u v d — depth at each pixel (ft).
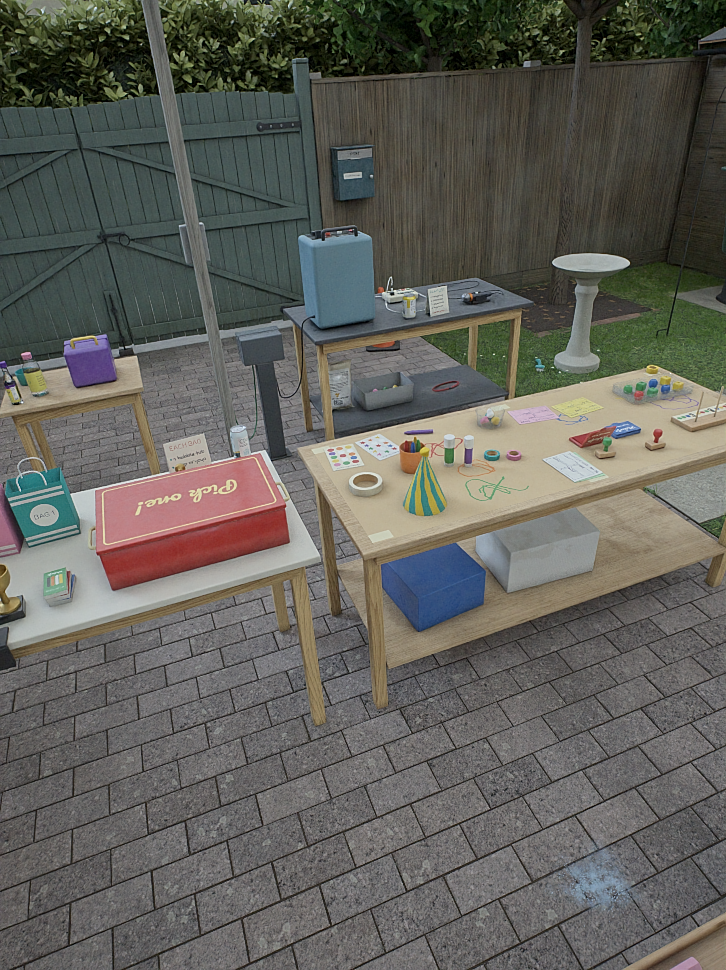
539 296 18.618
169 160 14.672
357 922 4.826
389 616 6.717
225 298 16.712
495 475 5.974
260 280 16.812
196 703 6.682
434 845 5.284
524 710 6.379
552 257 19.595
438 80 15.799
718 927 3.279
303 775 5.918
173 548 4.753
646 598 7.644
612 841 5.235
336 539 9.017
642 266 20.981
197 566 4.916
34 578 4.936
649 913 4.766
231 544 4.930
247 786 5.836
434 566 6.631
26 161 13.702
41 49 27.692
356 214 16.695
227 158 15.088
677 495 9.450
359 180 15.842
